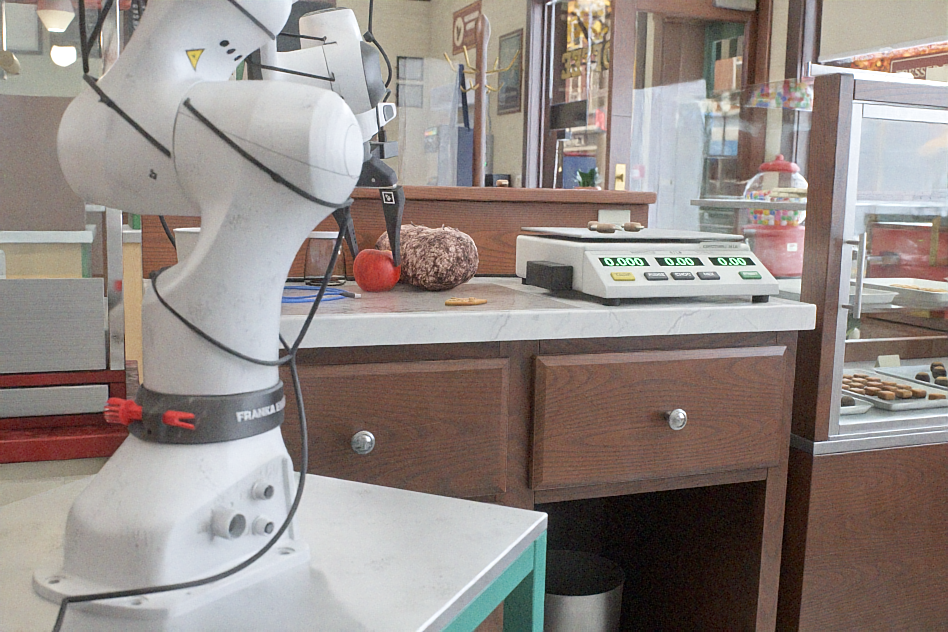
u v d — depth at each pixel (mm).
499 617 1325
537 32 7472
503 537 841
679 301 1433
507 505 1328
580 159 16149
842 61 4604
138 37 736
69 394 1188
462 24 8977
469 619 748
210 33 750
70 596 662
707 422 1404
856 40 4261
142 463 723
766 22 4730
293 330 1160
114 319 1199
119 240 1188
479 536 842
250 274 738
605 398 1337
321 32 1242
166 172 725
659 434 1377
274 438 784
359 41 1228
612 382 1338
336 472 1214
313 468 1202
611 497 2009
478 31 3783
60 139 748
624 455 1361
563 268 1426
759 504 1501
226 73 807
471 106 8763
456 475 1273
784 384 1469
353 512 896
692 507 1720
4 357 1157
